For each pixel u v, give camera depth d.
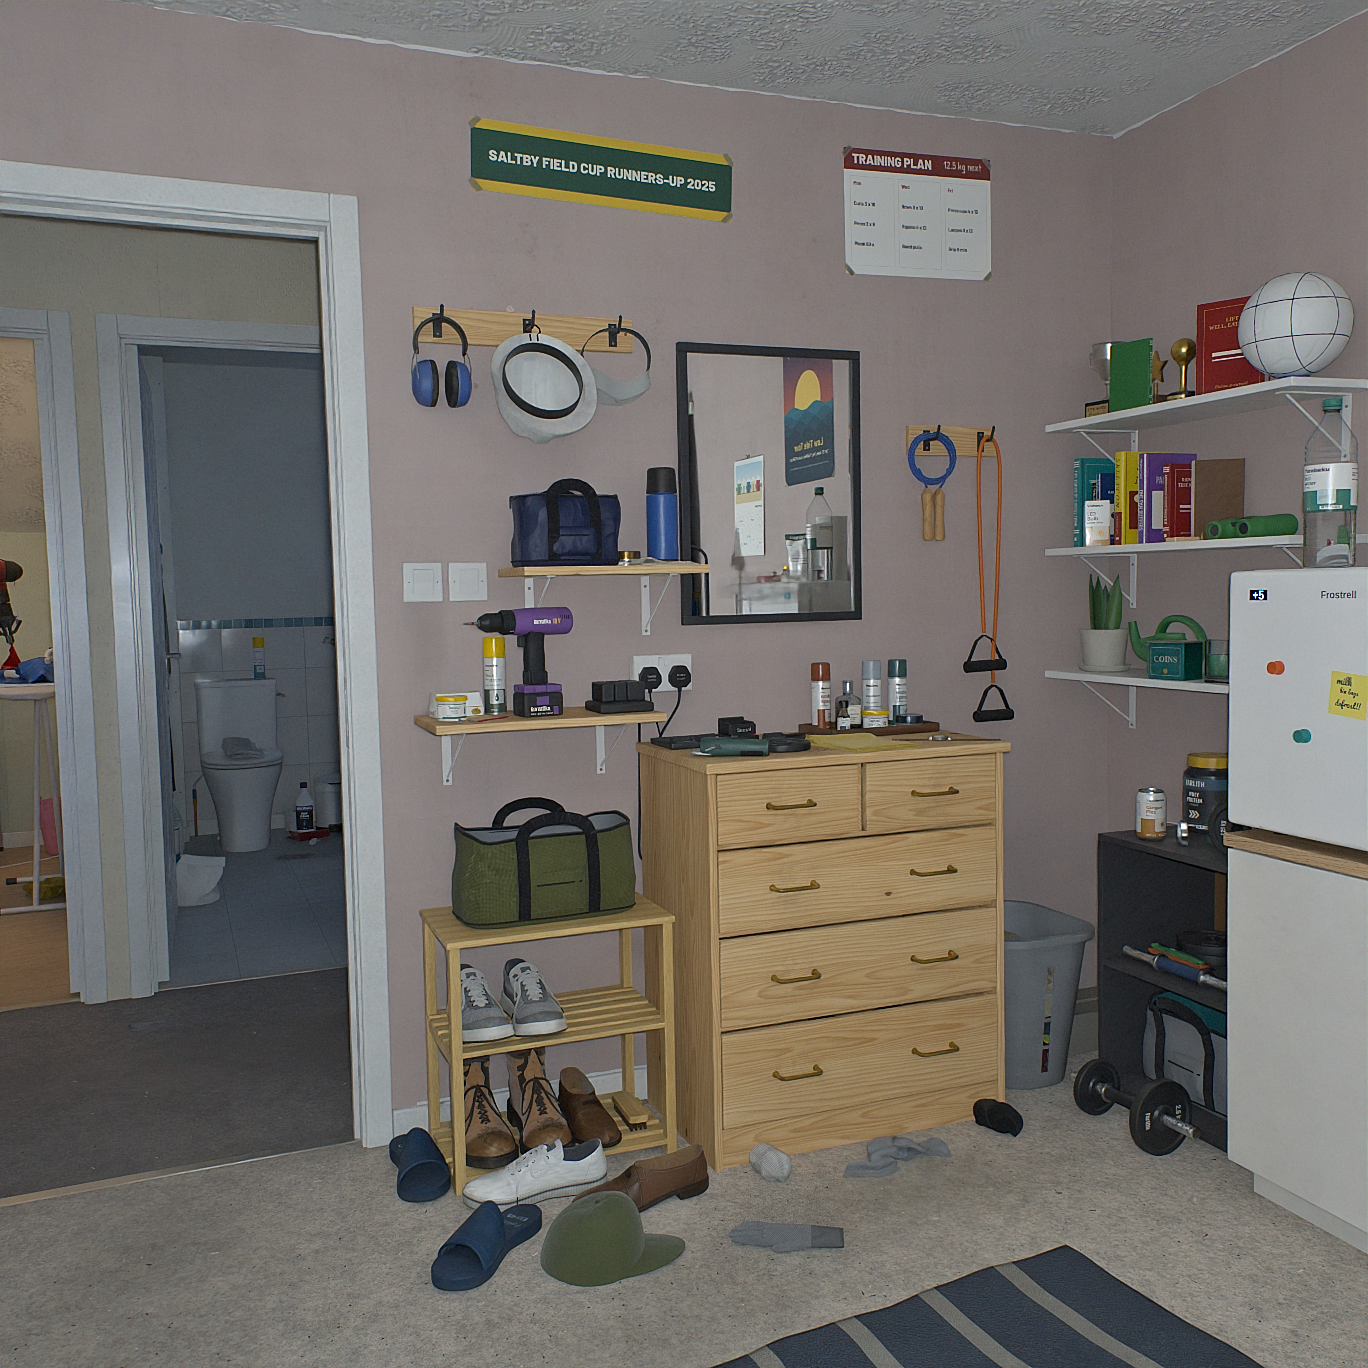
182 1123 3.051
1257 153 3.020
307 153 2.725
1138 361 3.150
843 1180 2.681
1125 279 3.434
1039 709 3.486
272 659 6.775
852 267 3.200
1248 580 2.462
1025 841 3.495
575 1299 2.260
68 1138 2.989
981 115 3.279
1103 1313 2.177
